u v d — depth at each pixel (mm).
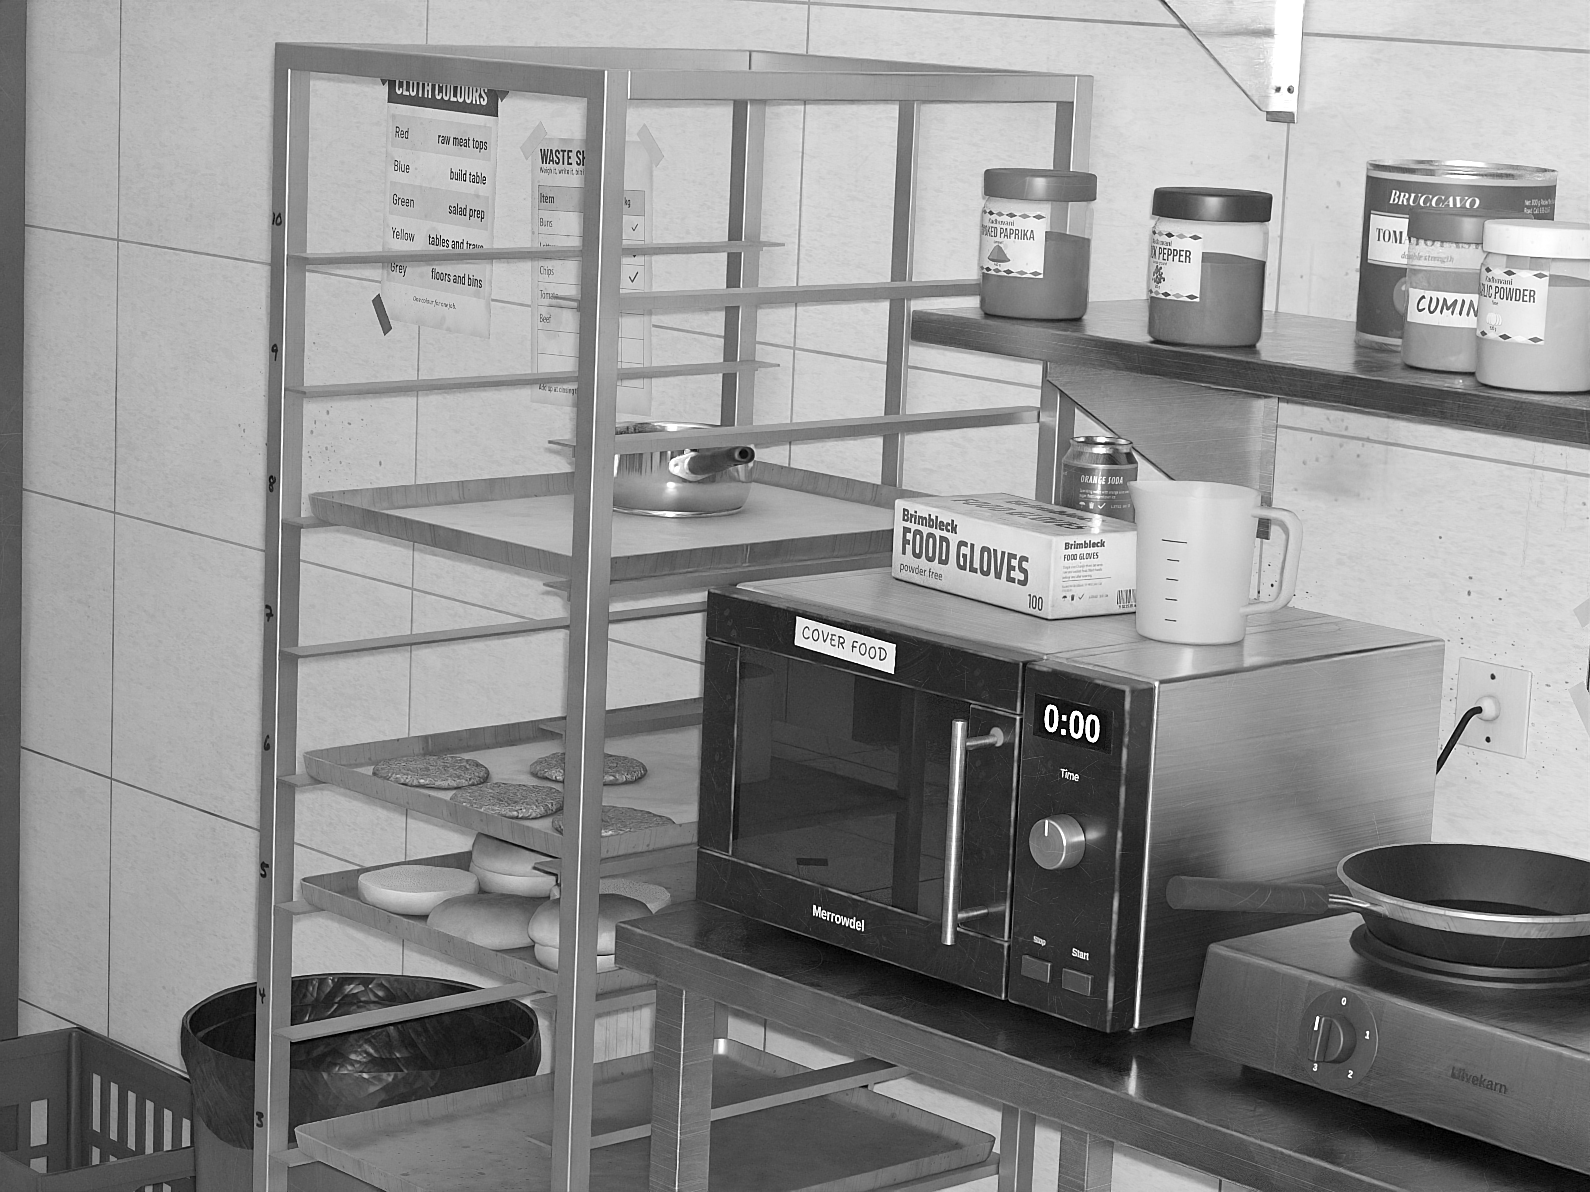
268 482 3595
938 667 3029
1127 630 3105
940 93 3442
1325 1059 2784
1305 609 3467
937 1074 2970
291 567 3603
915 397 3823
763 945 3196
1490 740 3317
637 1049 4239
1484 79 3269
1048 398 3620
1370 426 3394
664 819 3463
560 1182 3350
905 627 3085
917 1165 3687
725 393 3964
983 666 2992
